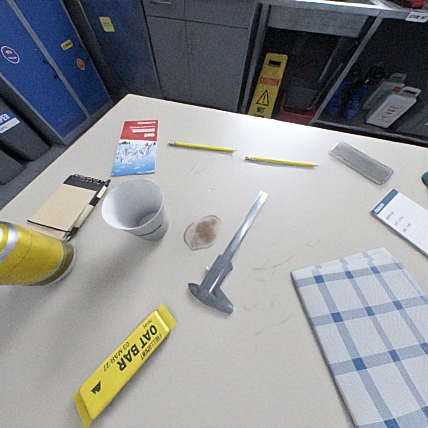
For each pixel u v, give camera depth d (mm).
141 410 171
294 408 176
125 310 216
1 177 1149
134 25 1193
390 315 218
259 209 302
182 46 1246
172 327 201
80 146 379
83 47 1310
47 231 255
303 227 290
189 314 216
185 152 381
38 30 1058
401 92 1193
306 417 172
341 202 322
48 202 282
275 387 183
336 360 194
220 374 187
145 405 173
